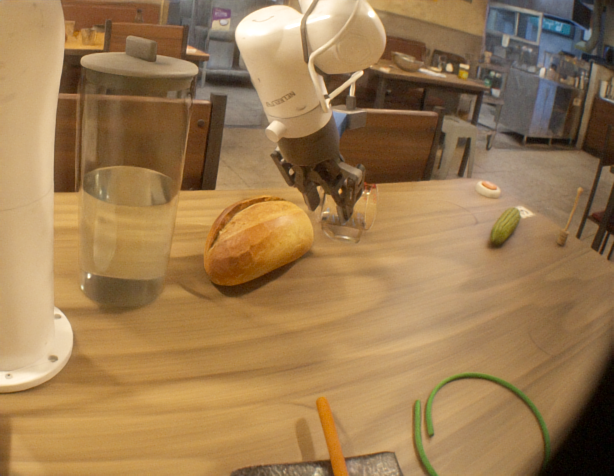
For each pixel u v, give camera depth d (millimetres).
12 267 302
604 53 4411
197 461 270
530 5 5560
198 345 391
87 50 2059
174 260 524
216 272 465
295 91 460
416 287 471
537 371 299
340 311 436
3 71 250
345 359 367
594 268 461
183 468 264
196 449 280
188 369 361
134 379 348
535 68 4276
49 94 281
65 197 658
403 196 731
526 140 4337
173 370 360
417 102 3354
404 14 3531
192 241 567
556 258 506
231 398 329
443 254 541
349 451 266
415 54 3584
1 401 311
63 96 679
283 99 469
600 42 4620
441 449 248
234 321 424
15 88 259
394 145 810
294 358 373
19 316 318
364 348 379
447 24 3657
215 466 265
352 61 405
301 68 438
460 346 363
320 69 432
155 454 276
